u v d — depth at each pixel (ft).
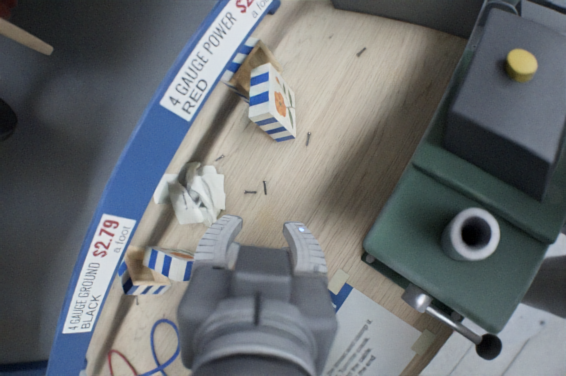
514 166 0.413
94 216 0.577
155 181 0.662
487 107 0.385
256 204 1.446
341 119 1.314
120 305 1.860
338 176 1.263
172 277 1.234
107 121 1.379
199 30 0.535
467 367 2.741
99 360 1.907
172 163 1.856
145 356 1.633
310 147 1.365
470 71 0.409
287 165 1.406
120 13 1.104
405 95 1.177
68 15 0.921
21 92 0.936
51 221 1.363
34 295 1.433
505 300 0.475
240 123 1.625
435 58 1.129
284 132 1.349
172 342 1.537
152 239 1.799
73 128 1.241
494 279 0.499
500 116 0.372
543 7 0.556
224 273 0.558
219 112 1.737
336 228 1.217
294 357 0.366
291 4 1.670
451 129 0.471
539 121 0.334
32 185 1.185
